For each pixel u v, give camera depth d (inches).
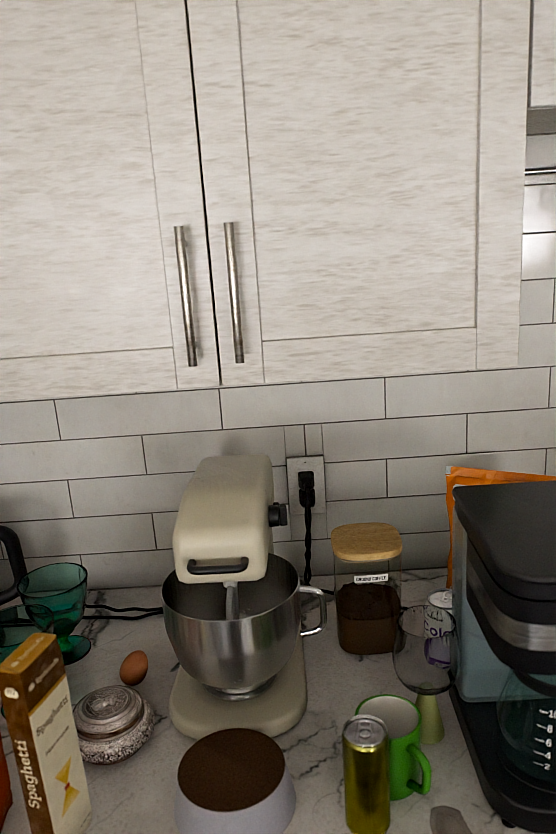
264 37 31.22
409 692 39.83
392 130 32.43
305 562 53.03
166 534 52.21
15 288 34.39
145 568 53.03
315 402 49.29
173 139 32.11
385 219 33.62
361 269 34.31
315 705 39.31
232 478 39.13
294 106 32.08
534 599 26.65
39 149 32.50
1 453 50.17
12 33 31.04
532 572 26.63
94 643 46.67
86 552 52.57
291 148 32.62
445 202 33.41
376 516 51.96
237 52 31.07
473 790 32.79
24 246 33.80
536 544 28.78
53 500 51.29
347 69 31.64
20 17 30.86
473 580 31.52
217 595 42.64
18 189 33.01
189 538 34.09
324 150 32.66
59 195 33.12
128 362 35.21
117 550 52.54
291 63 31.54
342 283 34.50
